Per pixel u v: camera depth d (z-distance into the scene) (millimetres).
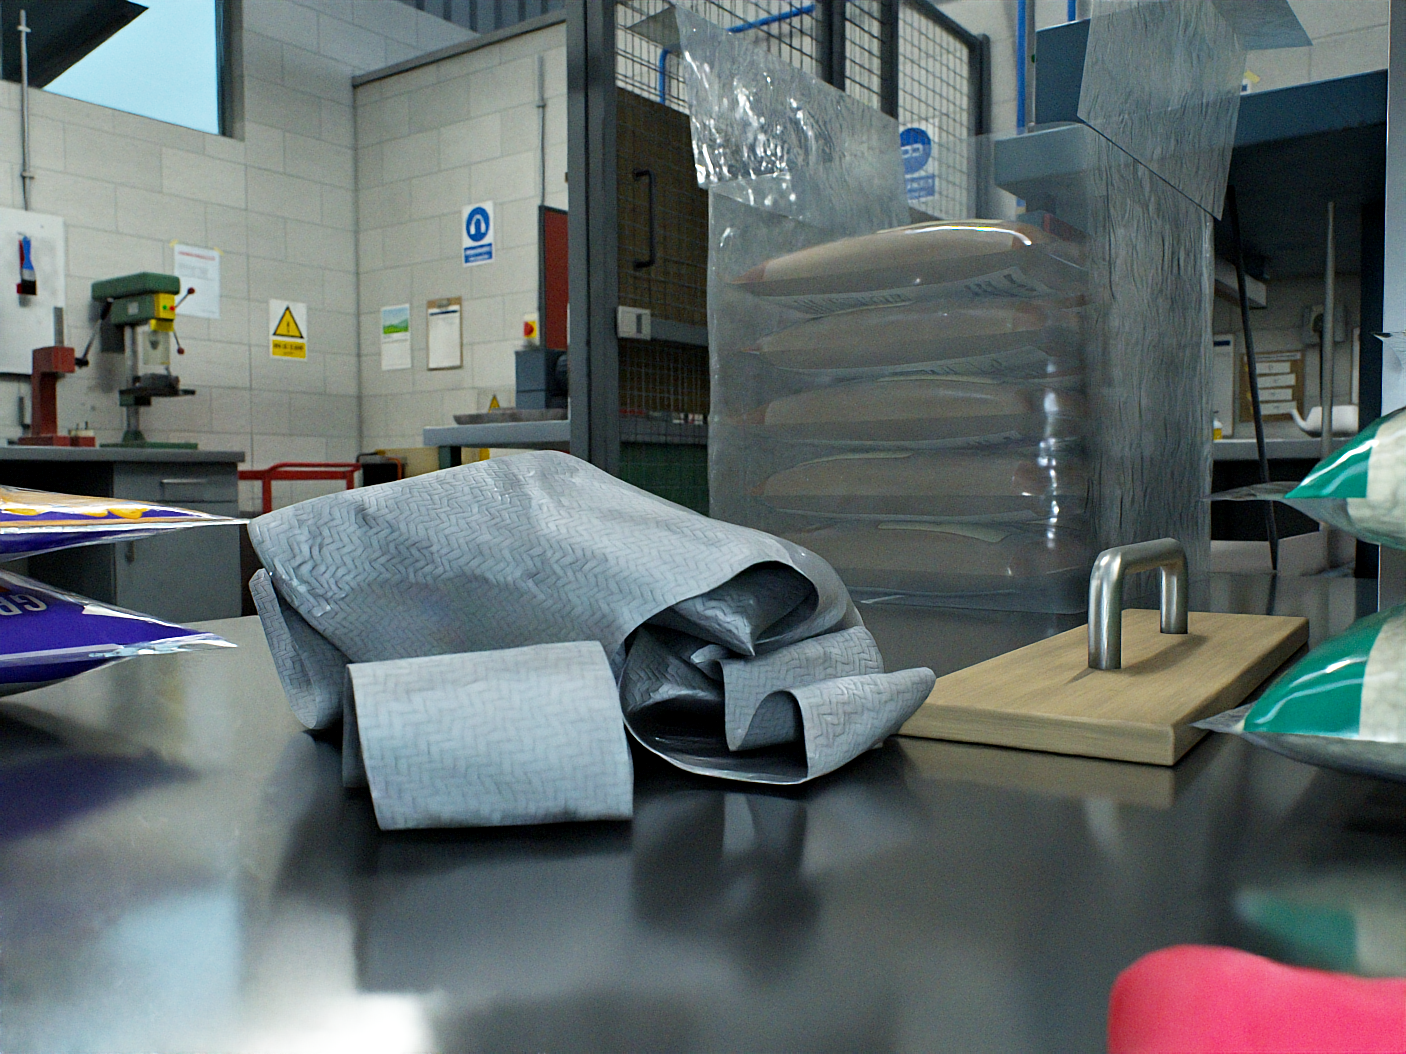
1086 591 753
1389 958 202
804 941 211
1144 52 794
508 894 237
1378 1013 113
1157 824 282
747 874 248
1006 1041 173
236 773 338
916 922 220
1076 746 352
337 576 362
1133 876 245
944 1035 175
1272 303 3452
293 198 5556
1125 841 269
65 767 346
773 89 993
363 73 5861
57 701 453
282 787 322
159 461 4342
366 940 213
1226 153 993
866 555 844
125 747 372
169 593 4412
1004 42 3891
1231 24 937
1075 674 429
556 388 2784
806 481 839
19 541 389
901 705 343
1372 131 978
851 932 216
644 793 313
